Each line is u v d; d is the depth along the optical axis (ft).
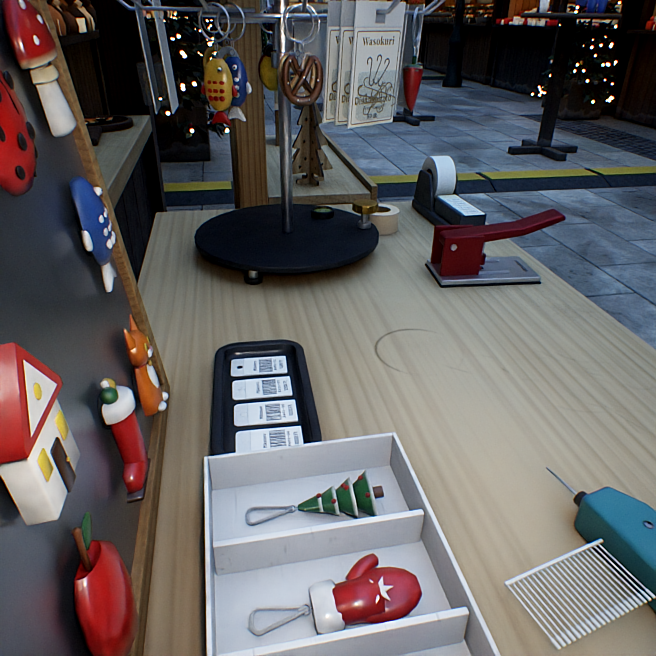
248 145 2.453
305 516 0.885
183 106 13.883
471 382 1.238
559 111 21.877
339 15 1.339
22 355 0.463
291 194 1.801
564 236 10.159
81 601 0.546
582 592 0.746
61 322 0.677
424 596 0.766
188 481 0.965
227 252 1.699
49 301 0.651
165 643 0.717
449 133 18.933
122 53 3.385
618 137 18.710
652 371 1.286
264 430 1.062
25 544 0.490
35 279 0.623
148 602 0.757
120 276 1.007
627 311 7.594
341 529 0.794
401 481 0.927
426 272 1.765
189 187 12.006
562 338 1.413
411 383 1.231
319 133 2.718
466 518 0.902
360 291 1.637
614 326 1.471
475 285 1.675
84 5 12.553
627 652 0.715
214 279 1.698
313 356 1.323
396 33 1.354
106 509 0.709
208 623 0.653
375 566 0.775
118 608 0.578
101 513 0.688
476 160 15.440
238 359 1.280
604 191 12.845
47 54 0.695
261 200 2.586
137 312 1.049
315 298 1.593
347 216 2.018
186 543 0.853
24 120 0.569
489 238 1.660
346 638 0.651
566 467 1.008
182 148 14.639
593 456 1.034
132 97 3.514
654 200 12.256
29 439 0.447
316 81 1.294
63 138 0.825
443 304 1.571
